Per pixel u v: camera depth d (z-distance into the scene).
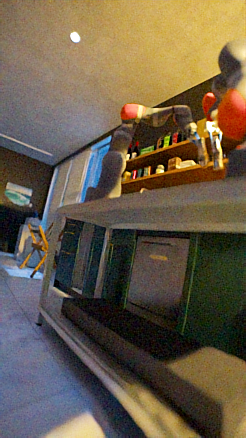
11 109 3.275
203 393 0.477
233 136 0.725
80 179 4.080
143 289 1.370
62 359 0.909
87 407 0.641
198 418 0.471
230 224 0.892
